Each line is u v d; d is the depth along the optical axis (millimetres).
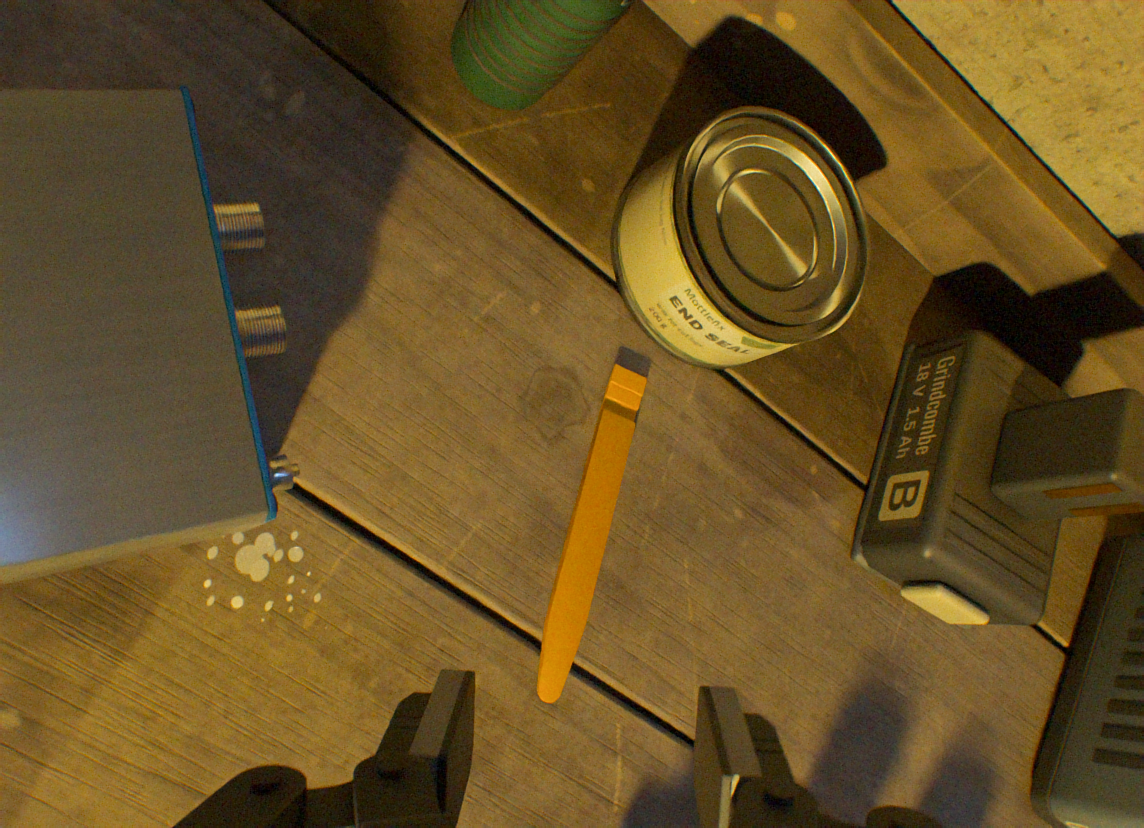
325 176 328
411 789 147
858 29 371
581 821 331
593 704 341
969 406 395
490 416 342
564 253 369
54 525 226
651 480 369
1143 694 416
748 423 397
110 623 274
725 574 378
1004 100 393
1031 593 391
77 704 267
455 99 358
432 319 338
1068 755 426
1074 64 367
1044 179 405
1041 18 358
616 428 362
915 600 397
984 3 363
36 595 266
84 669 269
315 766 293
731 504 385
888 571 399
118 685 272
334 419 315
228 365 251
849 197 381
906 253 460
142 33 307
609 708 344
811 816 145
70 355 234
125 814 267
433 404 332
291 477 275
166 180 252
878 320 443
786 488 400
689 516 375
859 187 439
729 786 158
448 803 163
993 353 407
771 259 360
